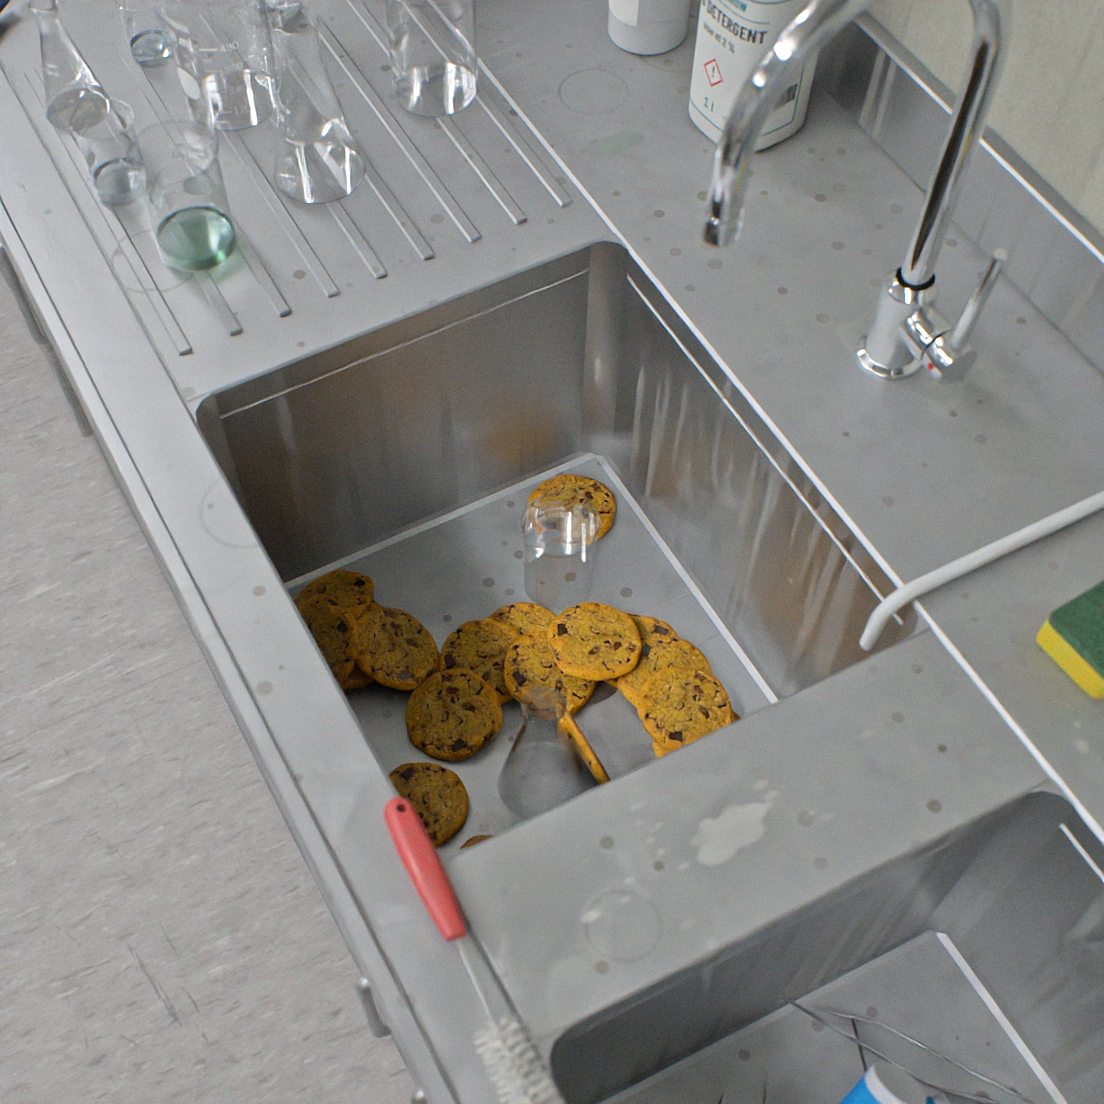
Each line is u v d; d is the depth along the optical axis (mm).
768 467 1085
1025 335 1084
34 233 1178
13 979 1817
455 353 1184
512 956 864
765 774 916
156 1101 1735
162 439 1068
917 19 1104
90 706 2006
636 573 1331
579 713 1262
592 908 877
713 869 886
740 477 1138
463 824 1215
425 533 1362
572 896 881
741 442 1109
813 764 918
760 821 900
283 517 1258
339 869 891
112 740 1978
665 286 1123
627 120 1217
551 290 1175
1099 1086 1029
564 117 1221
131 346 1114
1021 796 904
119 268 1156
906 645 958
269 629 983
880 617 978
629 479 1364
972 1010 1121
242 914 1847
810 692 943
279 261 1152
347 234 1161
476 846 900
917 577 983
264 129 1229
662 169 1186
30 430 2252
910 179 1169
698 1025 1035
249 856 1886
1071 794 901
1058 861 946
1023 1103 1085
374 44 1278
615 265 1171
